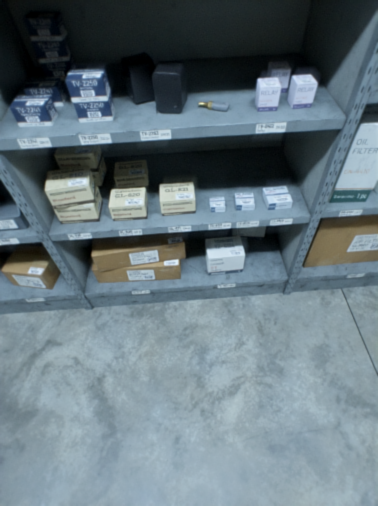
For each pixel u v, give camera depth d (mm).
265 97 764
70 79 703
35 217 945
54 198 947
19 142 755
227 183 1153
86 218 1030
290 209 1060
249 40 995
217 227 1046
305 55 1005
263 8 934
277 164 1218
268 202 1043
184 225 1028
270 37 993
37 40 859
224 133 777
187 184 1053
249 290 1399
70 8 902
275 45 1012
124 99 853
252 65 973
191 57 1021
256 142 1287
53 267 1318
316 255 1301
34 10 901
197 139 1256
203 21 947
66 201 965
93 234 1028
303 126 778
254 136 1264
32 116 755
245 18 949
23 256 1301
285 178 1163
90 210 1003
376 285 1451
